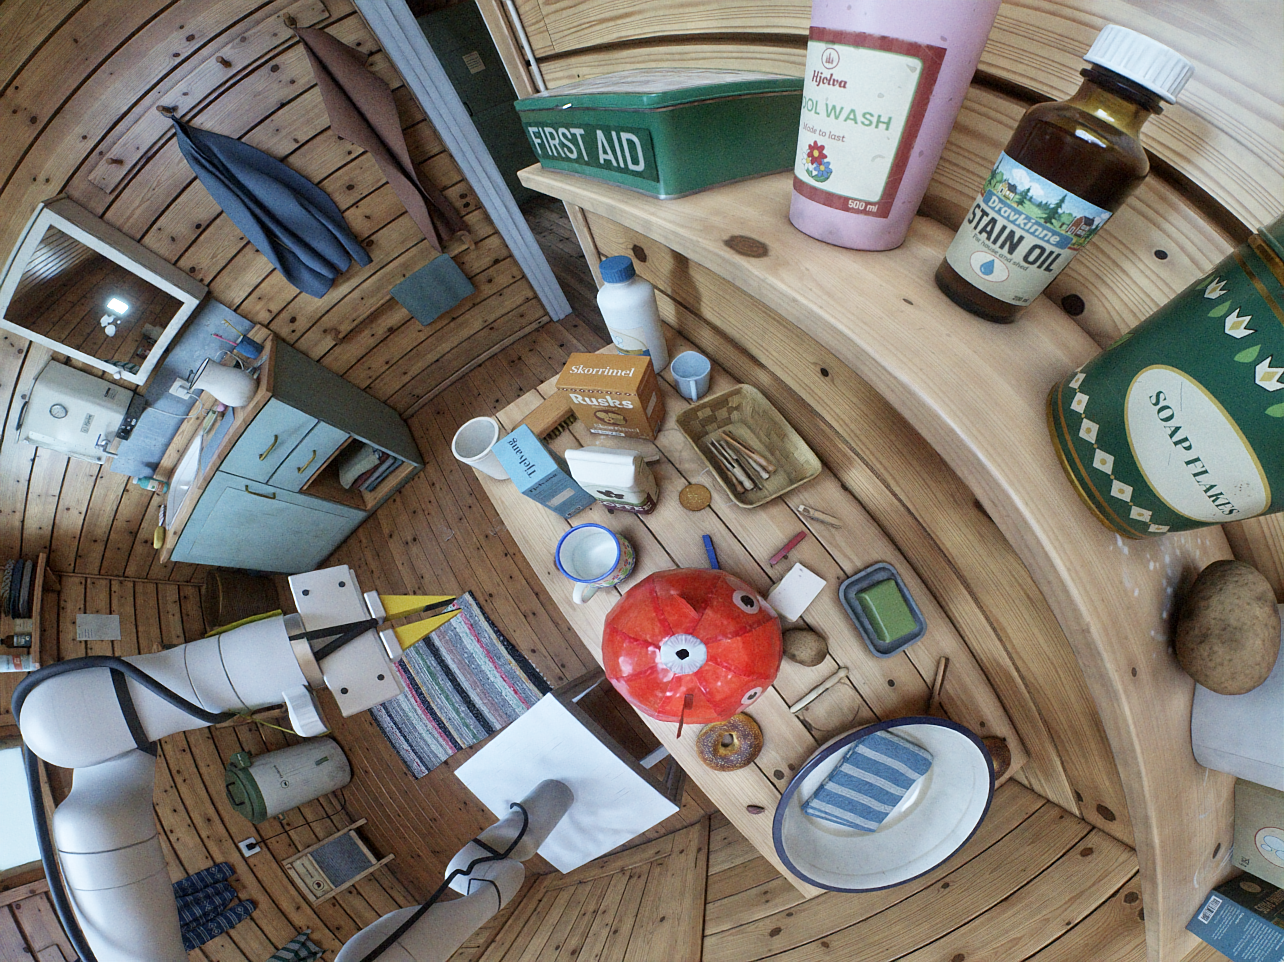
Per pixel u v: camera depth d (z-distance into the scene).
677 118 0.085
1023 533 0.107
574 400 0.460
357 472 1.206
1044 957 0.147
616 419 0.500
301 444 0.851
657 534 0.538
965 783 0.370
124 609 0.687
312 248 0.507
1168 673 0.080
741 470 0.505
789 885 0.600
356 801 1.300
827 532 0.509
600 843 0.622
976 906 0.299
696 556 0.527
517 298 1.271
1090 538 0.095
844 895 0.491
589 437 0.573
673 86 0.071
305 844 0.959
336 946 0.641
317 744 1.216
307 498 1.049
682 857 0.926
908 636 0.466
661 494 0.545
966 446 0.109
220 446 0.617
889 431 0.343
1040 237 0.057
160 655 0.101
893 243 0.115
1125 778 0.086
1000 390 0.107
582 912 0.797
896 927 0.350
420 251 0.808
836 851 0.404
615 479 0.402
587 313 1.470
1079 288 0.089
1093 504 0.093
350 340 0.958
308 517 1.123
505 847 0.436
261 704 0.153
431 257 0.858
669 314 0.555
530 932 0.741
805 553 0.509
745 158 0.123
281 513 0.997
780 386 0.466
